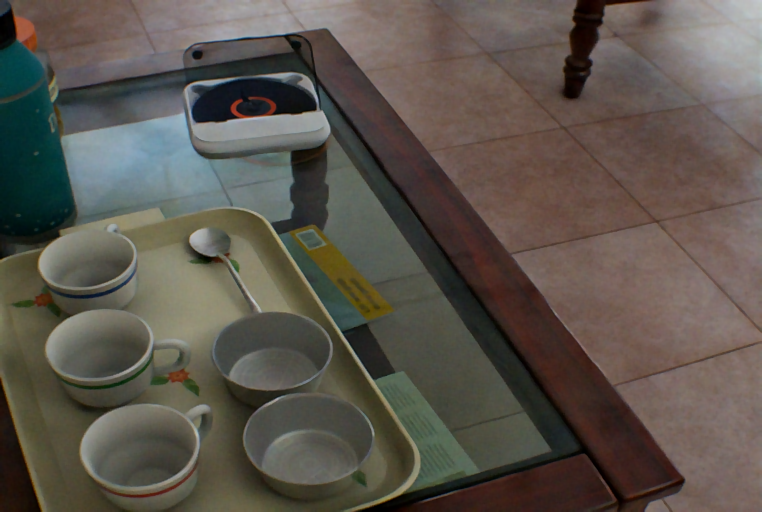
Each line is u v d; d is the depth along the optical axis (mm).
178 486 621
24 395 726
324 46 1151
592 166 1708
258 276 841
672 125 1822
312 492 655
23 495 666
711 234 1581
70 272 802
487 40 2035
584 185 1665
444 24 2081
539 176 1678
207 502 667
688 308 1447
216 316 803
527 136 1769
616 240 1559
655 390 1323
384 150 994
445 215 920
